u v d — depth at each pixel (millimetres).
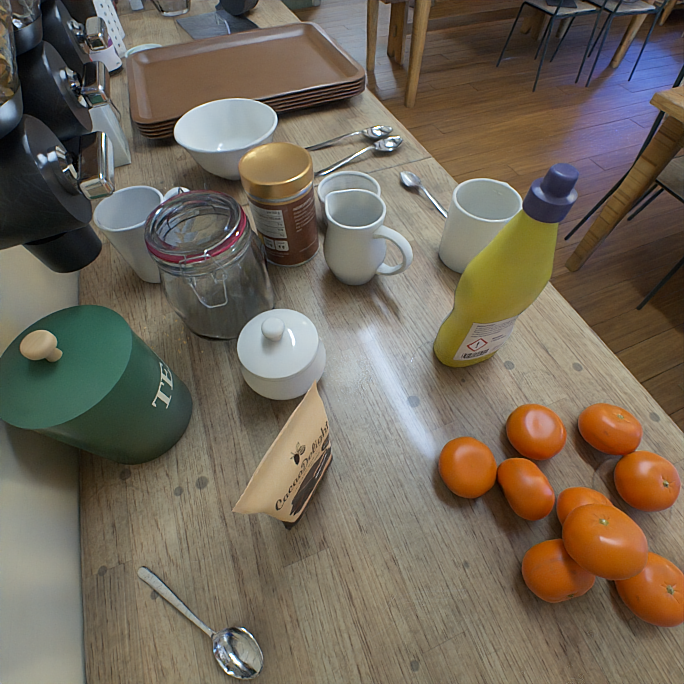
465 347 350
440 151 2172
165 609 282
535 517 281
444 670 259
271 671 261
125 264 485
